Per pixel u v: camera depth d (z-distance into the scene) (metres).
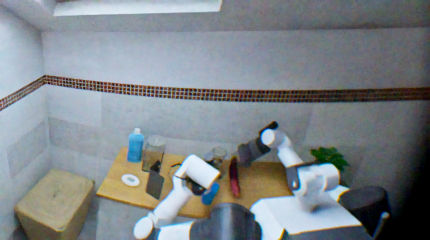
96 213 1.370
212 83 0.901
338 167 0.357
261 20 0.670
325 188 0.195
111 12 1.007
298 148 0.592
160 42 1.053
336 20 0.458
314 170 0.235
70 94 1.399
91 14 1.062
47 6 1.142
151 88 1.093
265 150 0.587
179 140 1.006
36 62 1.439
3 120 1.171
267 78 0.724
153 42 1.075
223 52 0.861
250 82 0.779
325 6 0.436
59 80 1.436
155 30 1.048
